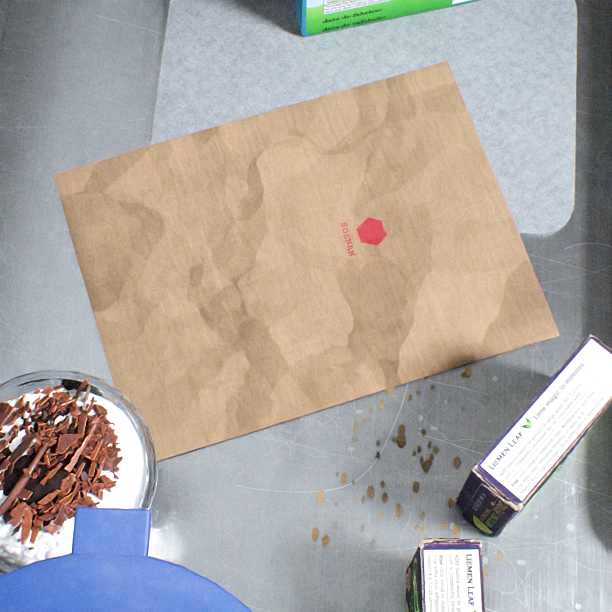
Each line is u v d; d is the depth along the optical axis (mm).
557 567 642
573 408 594
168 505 649
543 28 743
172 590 482
